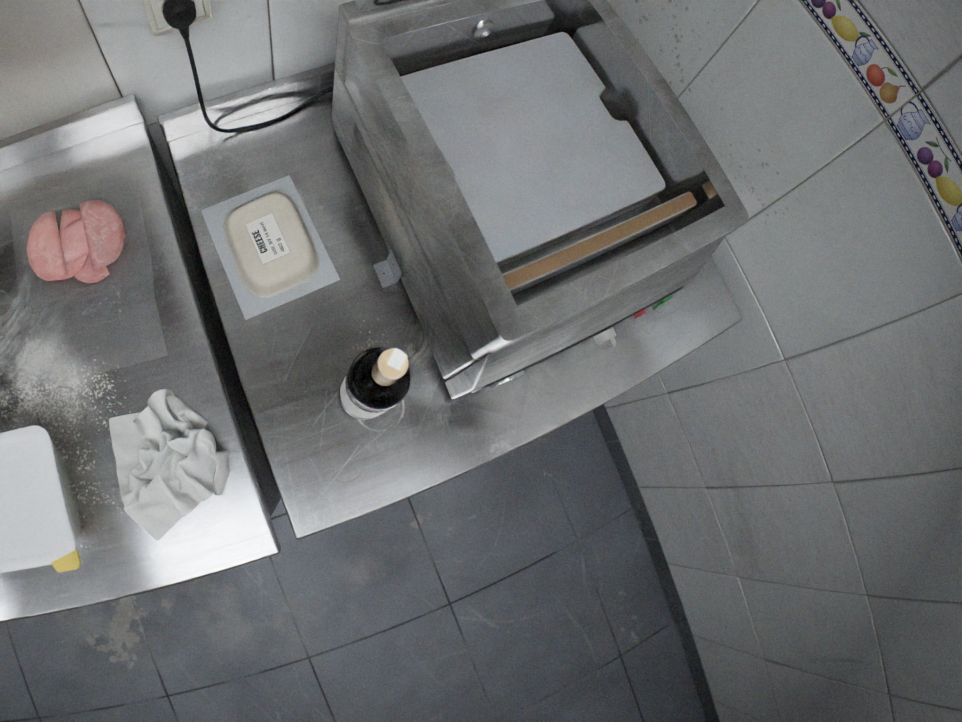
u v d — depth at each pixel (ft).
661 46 3.042
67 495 2.160
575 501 4.739
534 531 4.646
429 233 2.269
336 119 3.140
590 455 4.914
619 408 4.593
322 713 3.994
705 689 3.629
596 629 4.193
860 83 1.828
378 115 2.420
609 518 4.645
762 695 2.841
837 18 1.841
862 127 1.873
